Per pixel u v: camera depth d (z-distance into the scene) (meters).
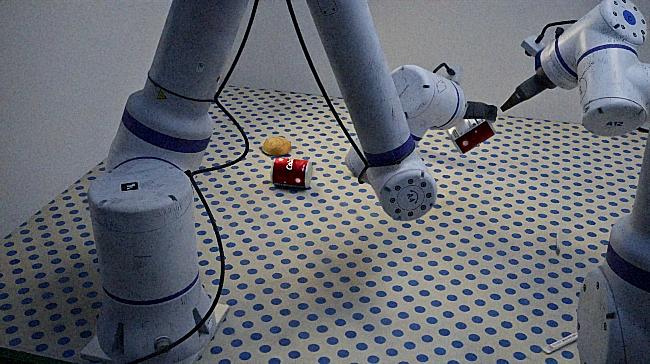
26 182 1.590
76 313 1.322
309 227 1.593
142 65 2.003
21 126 1.549
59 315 1.317
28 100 1.560
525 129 2.077
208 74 1.218
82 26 1.711
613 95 1.179
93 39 1.761
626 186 1.775
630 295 0.888
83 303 1.348
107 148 1.888
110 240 1.099
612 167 1.866
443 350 1.242
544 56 1.357
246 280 1.417
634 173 1.837
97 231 1.112
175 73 1.203
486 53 2.097
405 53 2.163
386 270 1.451
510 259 1.489
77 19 1.688
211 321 1.243
